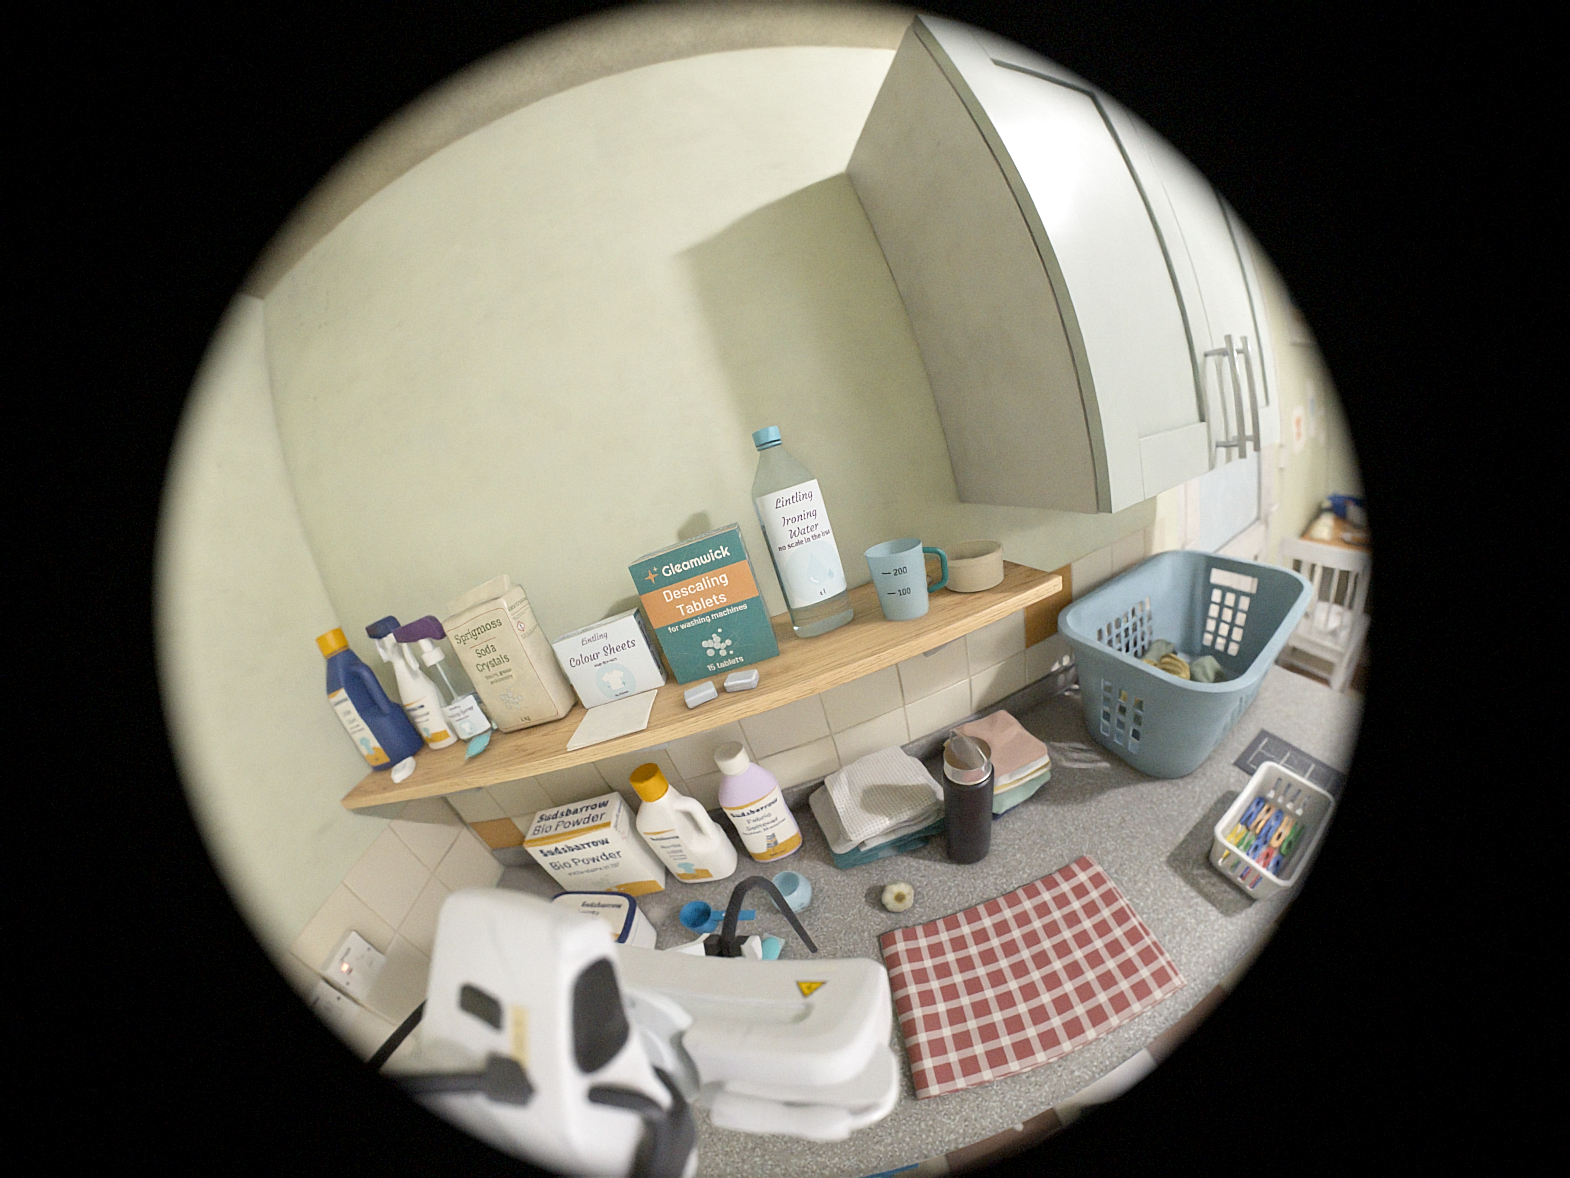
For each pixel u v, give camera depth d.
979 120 0.173
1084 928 0.281
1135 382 0.261
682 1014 0.094
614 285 0.430
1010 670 0.684
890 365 0.506
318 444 0.408
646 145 0.353
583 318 0.440
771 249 0.438
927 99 0.195
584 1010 0.056
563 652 0.448
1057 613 0.662
